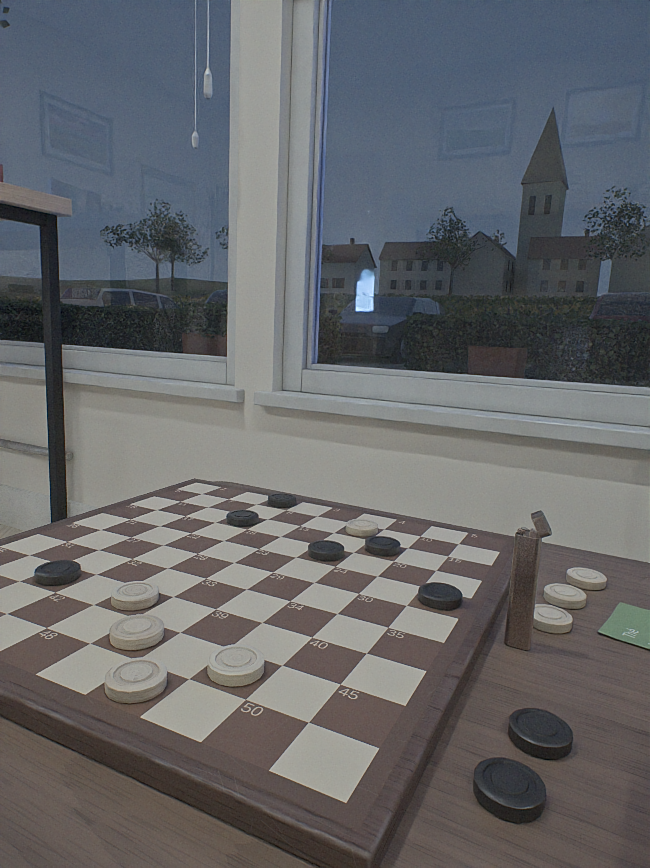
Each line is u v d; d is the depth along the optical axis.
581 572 0.488
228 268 1.349
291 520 0.566
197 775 0.243
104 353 1.571
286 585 0.423
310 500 0.636
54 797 0.247
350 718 0.282
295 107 1.220
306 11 1.182
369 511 0.606
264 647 0.340
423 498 1.162
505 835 0.238
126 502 0.600
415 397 1.179
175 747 0.258
